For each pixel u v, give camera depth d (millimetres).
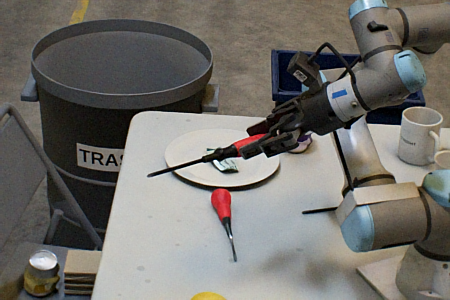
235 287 1836
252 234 1980
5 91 4019
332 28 4717
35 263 2247
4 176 2213
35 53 2934
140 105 2723
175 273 1862
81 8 4757
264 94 4117
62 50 3052
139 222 1993
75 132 2796
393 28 1653
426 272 1794
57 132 2840
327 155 2251
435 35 1682
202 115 2376
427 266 1792
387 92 1619
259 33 4624
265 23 4724
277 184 2139
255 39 4566
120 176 2134
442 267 1786
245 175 2158
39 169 2348
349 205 1726
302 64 1644
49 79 2756
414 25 1664
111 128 2761
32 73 2852
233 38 4563
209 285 1837
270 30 4659
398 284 1842
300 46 4529
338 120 1653
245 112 3979
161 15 4738
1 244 2115
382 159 2250
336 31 4690
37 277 2235
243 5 4893
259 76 4253
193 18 4728
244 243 1953
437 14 1682
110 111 2736
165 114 2371
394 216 1713
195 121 2350
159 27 3119
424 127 2190
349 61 3090
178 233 1969
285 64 3097
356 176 1750
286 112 1719
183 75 3106
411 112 2258
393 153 2275
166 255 1907
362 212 1701
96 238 2448
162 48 3125
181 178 2138
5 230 2145
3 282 2296
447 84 4284
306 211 2049
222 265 1890
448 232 1757
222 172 2164
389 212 1712
